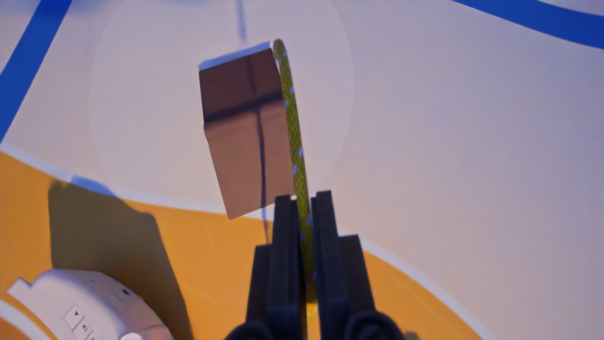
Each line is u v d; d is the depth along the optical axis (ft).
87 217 1.216
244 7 1.432
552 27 1.423
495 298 1.164
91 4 1.428
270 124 1.168
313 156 1.279
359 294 0.271
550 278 1.181
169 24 1.408
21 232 1.201
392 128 1.309
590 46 1.401
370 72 1.366
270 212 1.226
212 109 1.203
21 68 1.353
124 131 1.295
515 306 1.158
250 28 1.408
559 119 1.325
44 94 1.328
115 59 1.367
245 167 1.178
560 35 1.414
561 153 1.291
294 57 1.379
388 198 1.243
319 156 1.279
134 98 1.328
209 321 1.138
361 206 1.235
